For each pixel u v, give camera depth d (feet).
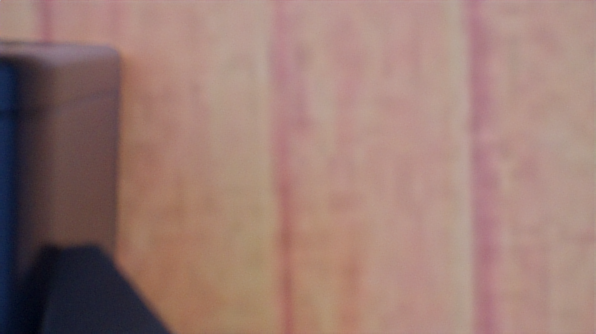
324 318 0.563
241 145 0.555
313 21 0.549
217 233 0.559
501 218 0.558
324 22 0.549
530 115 0.553
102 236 0.486
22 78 0.364
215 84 0.552
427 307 0.562
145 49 0.551
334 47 0.550
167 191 0.557
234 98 0.553
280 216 0.558
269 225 0.559
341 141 0.555
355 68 0.551
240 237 0.559
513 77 0.551
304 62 0.551
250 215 0.558
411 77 0.551
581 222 0.557
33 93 0.369
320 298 0.562
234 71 0.552
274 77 0.552
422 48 0.550
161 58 0.551
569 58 0.550
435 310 0.562
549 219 0.557
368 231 0.559
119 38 0.551
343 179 0.556
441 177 0.556
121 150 0.556
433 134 0.554
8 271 0.367
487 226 0.558
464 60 0.550
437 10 0.548
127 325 0.376
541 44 0.549
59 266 0.398
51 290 0.390
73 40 0.551
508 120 0.553
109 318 0.379
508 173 0.555
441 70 0.551
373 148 0.555
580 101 0.552
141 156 0.556
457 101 0.552
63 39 0.551
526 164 0.555
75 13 0.550
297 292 0.562
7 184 0.363
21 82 0.364
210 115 0.554
